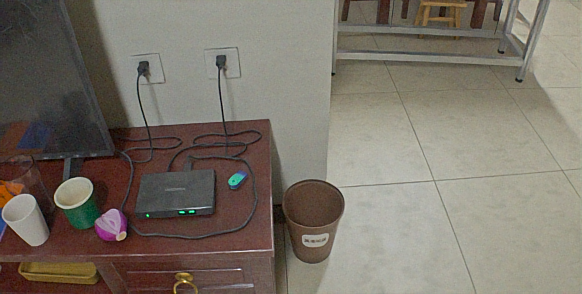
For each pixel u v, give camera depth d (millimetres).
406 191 1601
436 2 2335
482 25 2636
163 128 1167
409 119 1923
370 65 2268
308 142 1274
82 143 973
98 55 1032
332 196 1336
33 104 886
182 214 925
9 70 822
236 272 946
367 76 2188
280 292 1306
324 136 1262
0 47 783
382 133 1853
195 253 864
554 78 2170
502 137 1814
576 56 2357
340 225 1494
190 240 888
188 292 996
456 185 1613
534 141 1789
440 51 2377
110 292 1040
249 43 1041
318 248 1300
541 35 2552
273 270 1078
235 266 936
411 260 1374
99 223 857
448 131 1852
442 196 1575
